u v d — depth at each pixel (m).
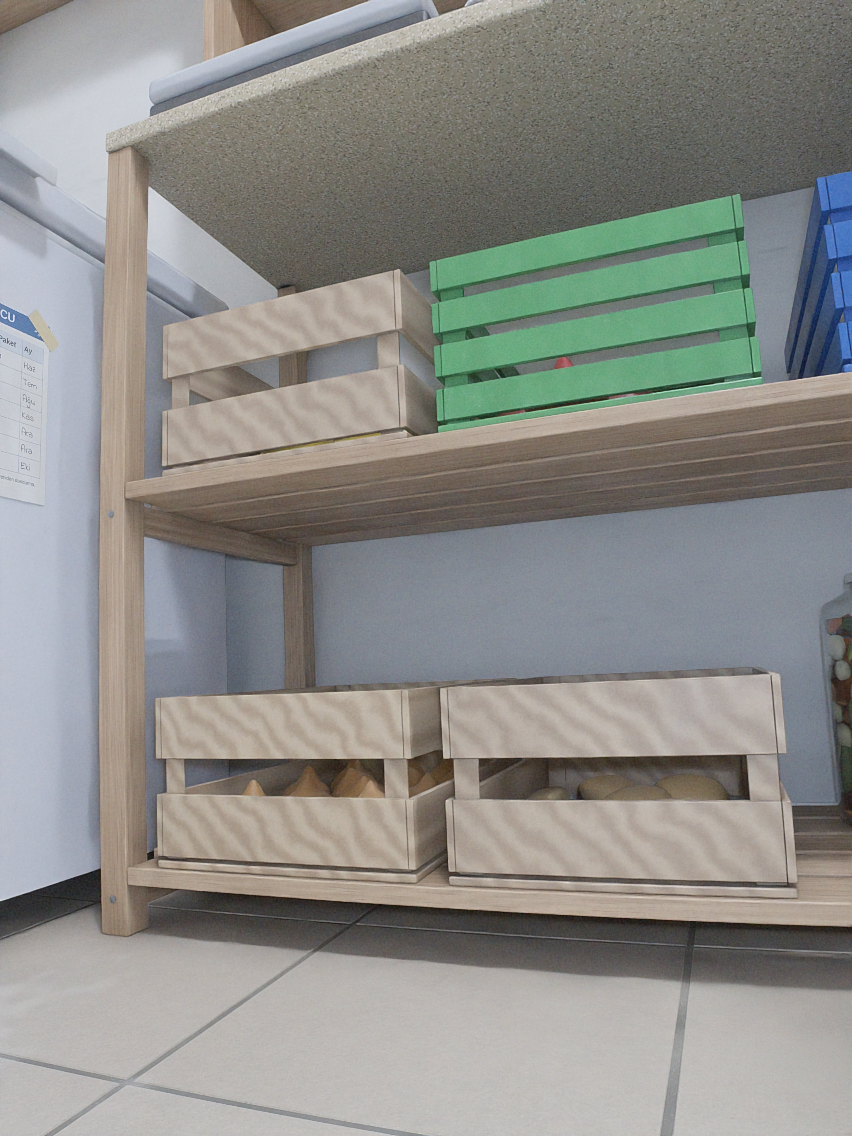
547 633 1.098
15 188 0.851
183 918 0.839
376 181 0.987
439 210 1.059
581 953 0.687
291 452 0.775
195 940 0.766
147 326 1.055
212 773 1.105
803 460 0.807
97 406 0.954
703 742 0.616
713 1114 0.425
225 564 1.186
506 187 1.012
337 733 0.727
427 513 0.997
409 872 0.697
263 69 0.865
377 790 0.812
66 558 0.887
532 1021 0.558
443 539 1.166
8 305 0.836
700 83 0.832
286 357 1.236
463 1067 0.496
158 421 1.061
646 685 0.636
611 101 0.857
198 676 1.096
